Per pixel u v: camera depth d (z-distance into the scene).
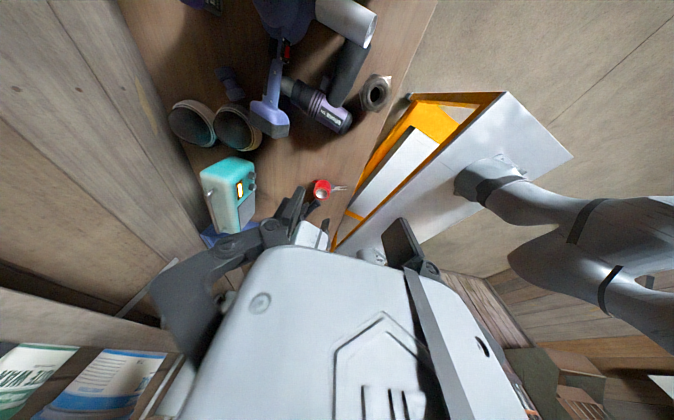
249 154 0.459
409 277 0.061
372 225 0.772
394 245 0.116
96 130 0.293
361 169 0.456
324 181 0.475
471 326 0.055
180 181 0.491
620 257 0.241
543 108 0.951
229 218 0.448
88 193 0.306
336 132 0.360
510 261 0.359
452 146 0.479
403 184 0.616
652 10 0.683
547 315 1.771
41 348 0.208
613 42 0.753
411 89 0.953
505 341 1.781
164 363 0.614
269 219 0.081
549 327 1.738
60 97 0.248
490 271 2.304
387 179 1.065
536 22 0.736
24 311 0.157
